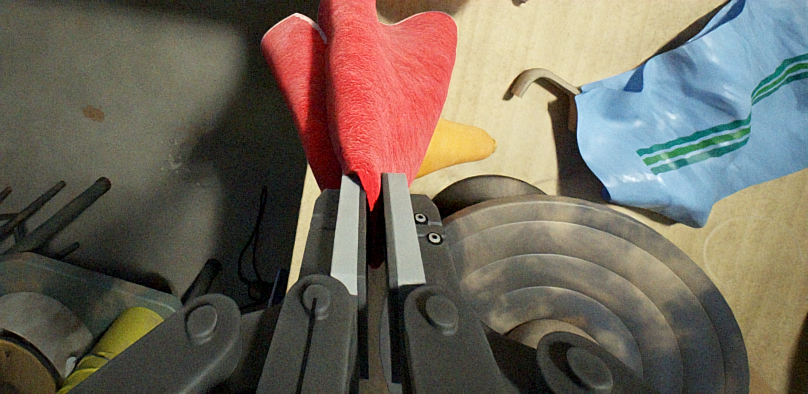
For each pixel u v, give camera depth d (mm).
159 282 1203
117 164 1395
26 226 1482
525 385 51
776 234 330
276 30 270
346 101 123
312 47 213
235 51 1287
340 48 160
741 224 334
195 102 1326
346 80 134
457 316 55
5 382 881
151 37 1334
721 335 238
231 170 1324
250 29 1273
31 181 1462
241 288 1353
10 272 976
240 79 1292
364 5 207
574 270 249
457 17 359
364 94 127
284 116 1277
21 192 1473
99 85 1382
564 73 348
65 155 1428
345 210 84
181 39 1316
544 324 249
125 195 1400
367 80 136
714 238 338
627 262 244
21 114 1445
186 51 1316
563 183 355
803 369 335
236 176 1322
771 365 339
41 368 861
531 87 353
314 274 66
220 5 1283
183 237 1374
